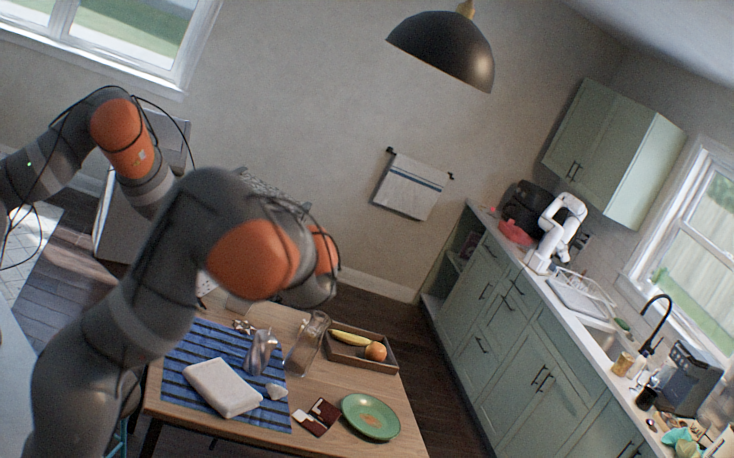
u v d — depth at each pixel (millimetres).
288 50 3616
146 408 1385
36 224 3125
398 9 3618
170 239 873
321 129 3873
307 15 3542
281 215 1047
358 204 4143
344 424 1692
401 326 4153
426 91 3882
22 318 2438
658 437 2130
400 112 3914
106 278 3053
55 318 2566
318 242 1221
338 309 3969
